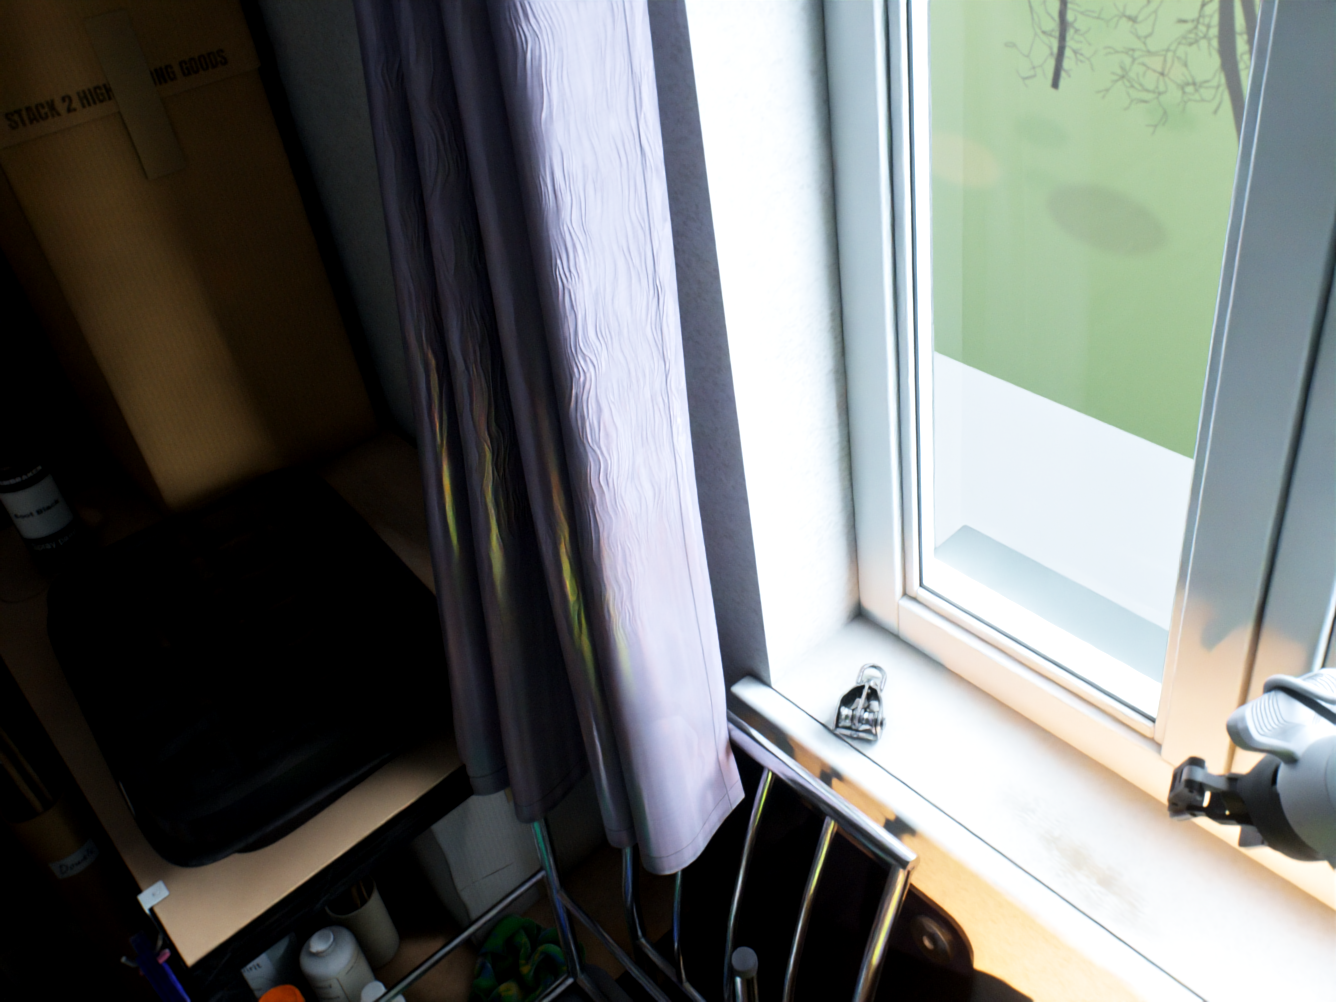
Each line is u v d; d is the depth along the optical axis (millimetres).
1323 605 932
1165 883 1105
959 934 1271
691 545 1099
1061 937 1074
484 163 865
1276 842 785
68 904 1868
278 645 1372
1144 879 1110
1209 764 1100
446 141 891
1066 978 1168
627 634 1053
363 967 1608
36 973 2095
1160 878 1109
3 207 1468
